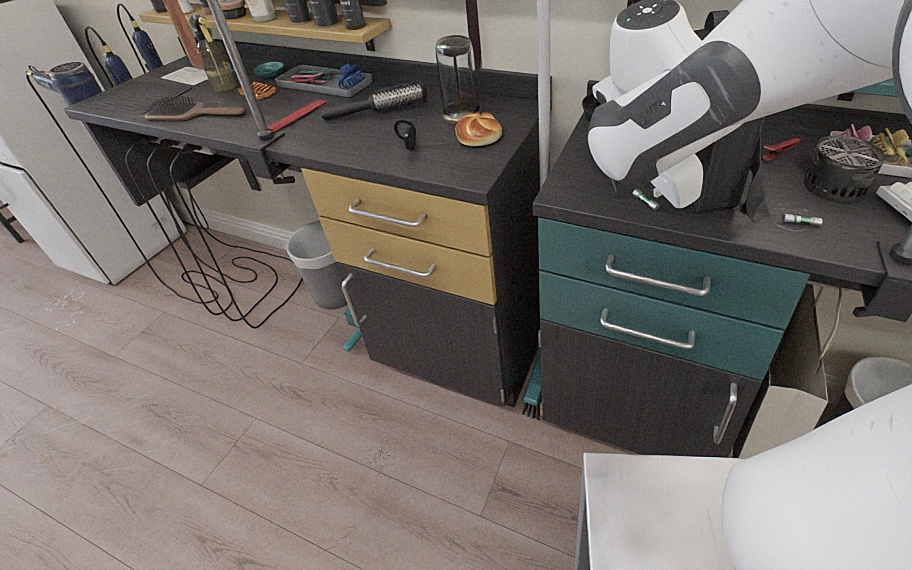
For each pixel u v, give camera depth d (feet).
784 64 1.052
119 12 4.821
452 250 3.365
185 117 3.898
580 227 2.809
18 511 4.215
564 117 3.947
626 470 2.217
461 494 4.137
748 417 3.500
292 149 3.461
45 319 5.949
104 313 5.977
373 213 3.269
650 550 1.970
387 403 4.834
